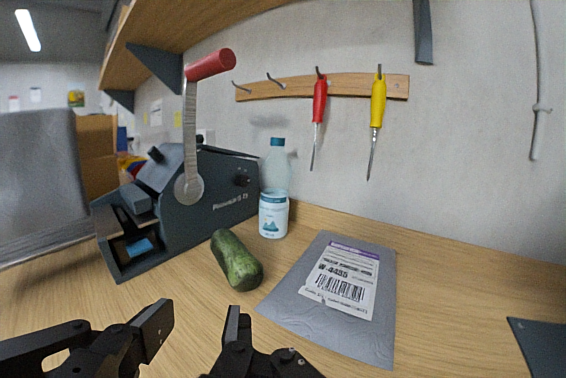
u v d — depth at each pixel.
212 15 0.371
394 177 0.330
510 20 0.109
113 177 0.436
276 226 0.350
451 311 0.173
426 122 0.272
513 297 0.151
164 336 0.068
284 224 0.360
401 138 0.306
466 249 0.248
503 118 0.182
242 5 0.339
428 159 0.286
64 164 0.199
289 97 0.412
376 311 0.180
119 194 0.289
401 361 0.126
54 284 0.133
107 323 0.128
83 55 1.899
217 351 0.141
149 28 0.366
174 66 0.604
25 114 0.113
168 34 0.430
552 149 0.126
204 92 0.575
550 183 0.138
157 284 0.212
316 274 0.243
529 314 0.107
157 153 0.282
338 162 0.389
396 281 0.253
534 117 0.140
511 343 0.087
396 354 0.135
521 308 0.124
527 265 0.165
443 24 0.193
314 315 0.179
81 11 1.410
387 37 0.262
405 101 0.283
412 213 0.323
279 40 0.384
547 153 0.135
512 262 0.188
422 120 0.275
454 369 0.096
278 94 0.409
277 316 0.184
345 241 0.336
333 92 0.341
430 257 0.293
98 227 0.190
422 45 0.223
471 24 0.161
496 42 0.146
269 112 0.452
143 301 0.177
